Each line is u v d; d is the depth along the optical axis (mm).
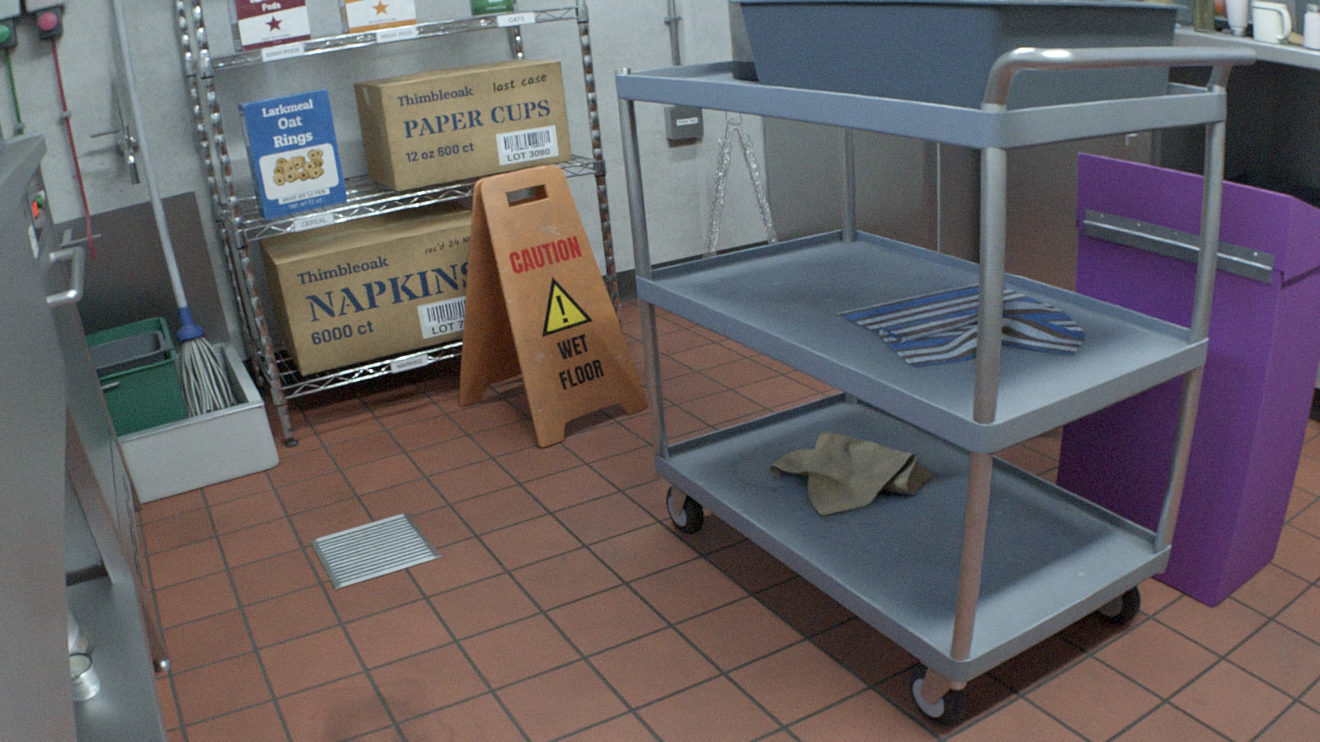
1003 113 876
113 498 1594
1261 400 1263
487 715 1399
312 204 2209
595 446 2194
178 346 2548
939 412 1074
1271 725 1159
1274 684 1234
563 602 1654
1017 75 933
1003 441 1037
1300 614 1368
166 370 2099
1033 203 2481
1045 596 1300
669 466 1727
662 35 2874
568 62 2774
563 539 1843
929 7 953
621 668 1479
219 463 2154
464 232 2369
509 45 2677
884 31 1028
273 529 1958
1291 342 1260
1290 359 1276
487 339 2385
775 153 3108
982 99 951
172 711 1430
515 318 2152
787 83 1221
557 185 2199
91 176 2286
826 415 1903
